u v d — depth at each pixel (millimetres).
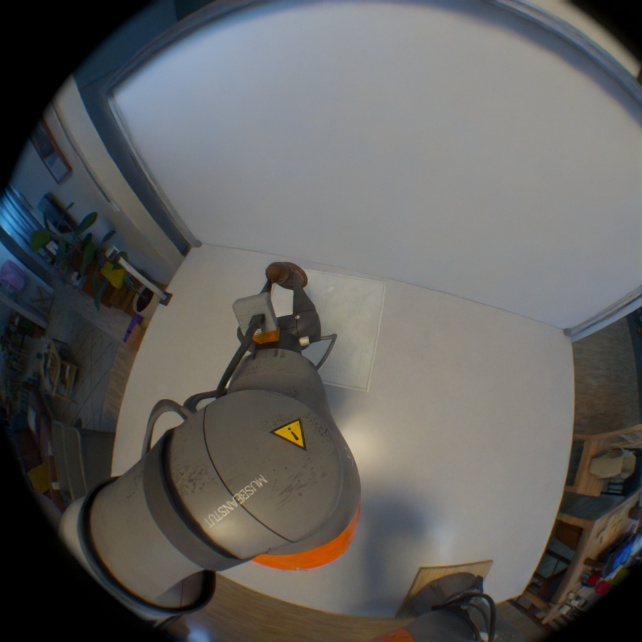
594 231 332
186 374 617
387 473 535
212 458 77
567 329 724
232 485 70
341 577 359
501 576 307
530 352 704
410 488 514
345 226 620
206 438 85
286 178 494
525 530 399
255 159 443
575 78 95
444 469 538
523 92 177
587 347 1591
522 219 417
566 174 267
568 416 586
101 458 443
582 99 120
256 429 97
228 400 114
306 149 408
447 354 695
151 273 1514
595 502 828
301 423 112
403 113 297
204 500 60
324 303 754
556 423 579
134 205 780
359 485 133
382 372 665
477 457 550
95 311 1507
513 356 696
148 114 259
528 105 194
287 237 722
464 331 732
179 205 632
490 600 73
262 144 401
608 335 1664
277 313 730
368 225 596
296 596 299
